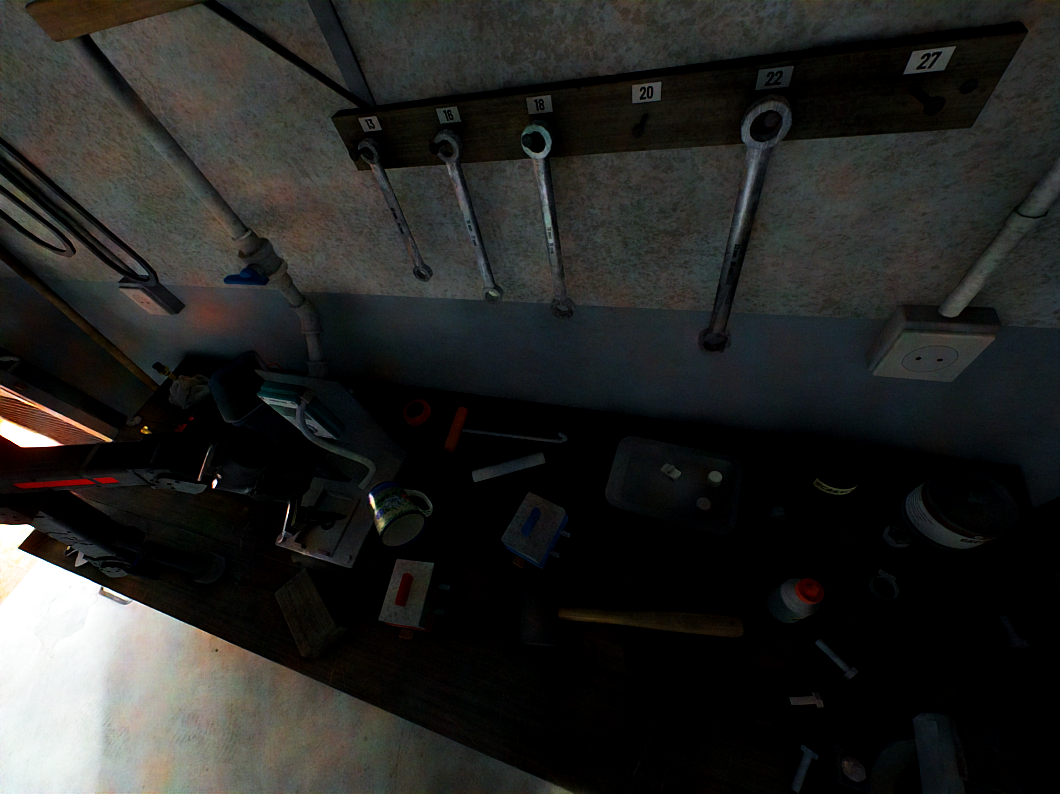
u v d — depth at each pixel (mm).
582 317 693
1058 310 470
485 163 519
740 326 615
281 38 466
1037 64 324
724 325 553
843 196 437
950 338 488
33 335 1628
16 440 2778
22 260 1112
